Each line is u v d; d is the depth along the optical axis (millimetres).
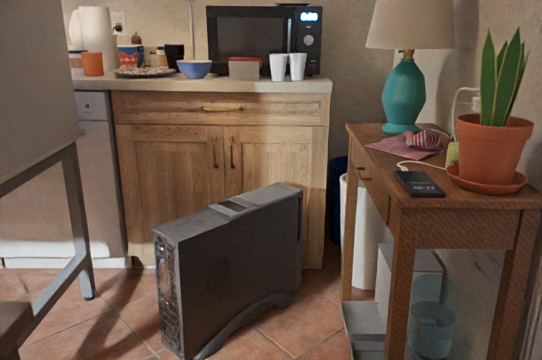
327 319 1808
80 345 1660
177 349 1576
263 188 1829
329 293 1979
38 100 1444
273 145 1920
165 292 1547
